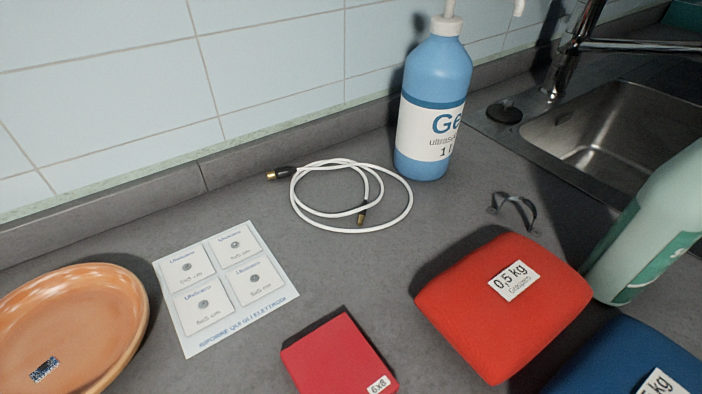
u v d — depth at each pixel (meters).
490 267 0.357
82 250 0.425
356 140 0.603
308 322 0.362
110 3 0.334
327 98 0.548
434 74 0.413
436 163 0.502
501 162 0.564
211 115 0.456
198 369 0.327
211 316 0.361
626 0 0.932
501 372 0.297
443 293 0.342
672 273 0.412
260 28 0.428
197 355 0.336
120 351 0.330
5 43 0.309
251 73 0.454
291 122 0.537
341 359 0.321
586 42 0.641
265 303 0.376
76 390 0.306
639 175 0.812
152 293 0.384
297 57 0.479
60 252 0.422
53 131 0.367
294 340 0.348
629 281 0.346
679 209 0.288
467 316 0.324
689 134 0.733
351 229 0.448
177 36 0.382
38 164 0.376
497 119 0.648
